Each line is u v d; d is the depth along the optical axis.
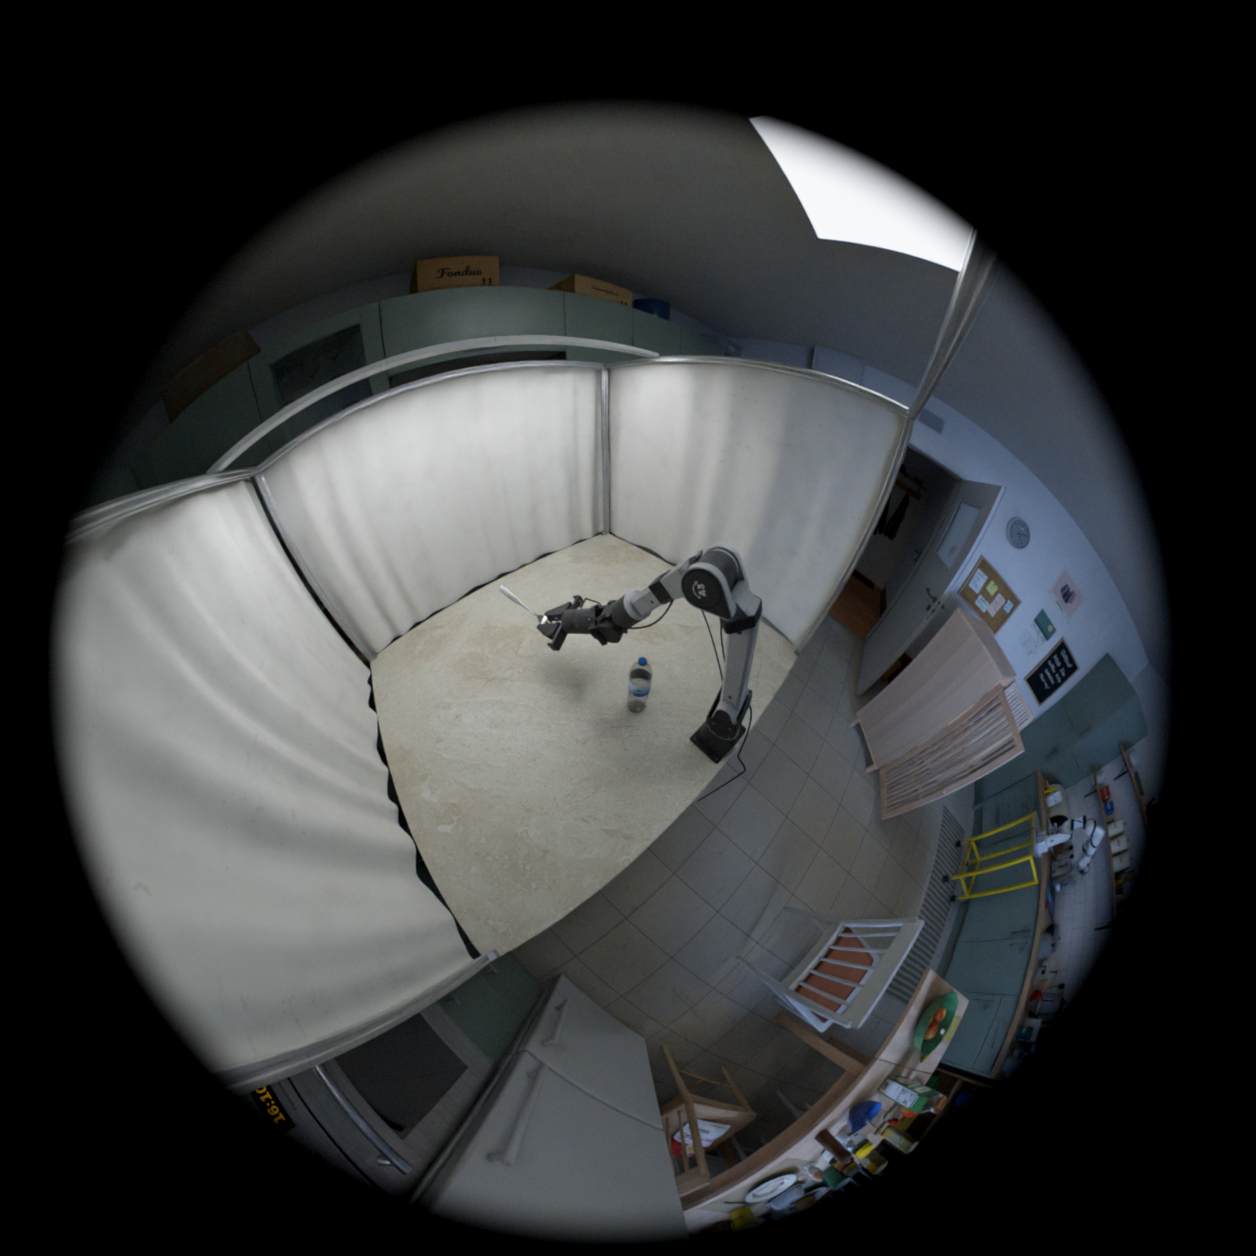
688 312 0.771
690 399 0.534
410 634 0.811
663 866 1.094
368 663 0.808
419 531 0.653
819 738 1.464
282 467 0.186
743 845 1.126
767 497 0.584
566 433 0.747
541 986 0.645
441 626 0.829
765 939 0.781
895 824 0.989
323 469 0.296
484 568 0.929
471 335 0.388
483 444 0.610
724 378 0.418
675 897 0.993
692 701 0.653
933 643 0.763
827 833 1.084
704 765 0.554
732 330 0.911
